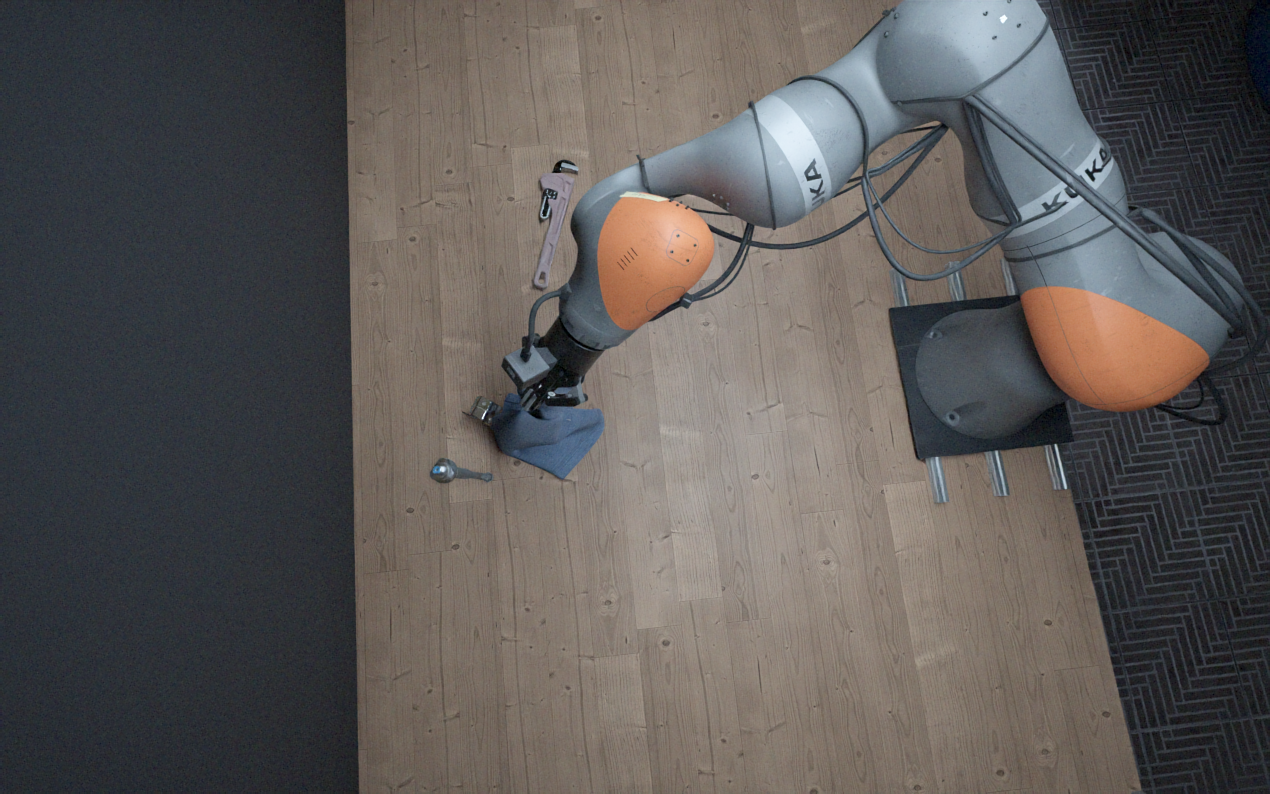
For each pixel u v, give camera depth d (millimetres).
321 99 1134
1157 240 721
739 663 1043
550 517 1090
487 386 1136
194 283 740
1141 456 1978
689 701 1032
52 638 519
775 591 1065
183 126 750
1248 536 1929
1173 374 687
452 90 1254
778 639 1050
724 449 1112
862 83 676
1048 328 730
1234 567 1911
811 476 1103
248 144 884
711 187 683
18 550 499
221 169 816
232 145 846
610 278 658
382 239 1192
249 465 809
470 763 1014
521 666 1043
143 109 687
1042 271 706
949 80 600
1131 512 1944
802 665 1042
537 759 1015
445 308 1165
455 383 1137
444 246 1189
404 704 1032
